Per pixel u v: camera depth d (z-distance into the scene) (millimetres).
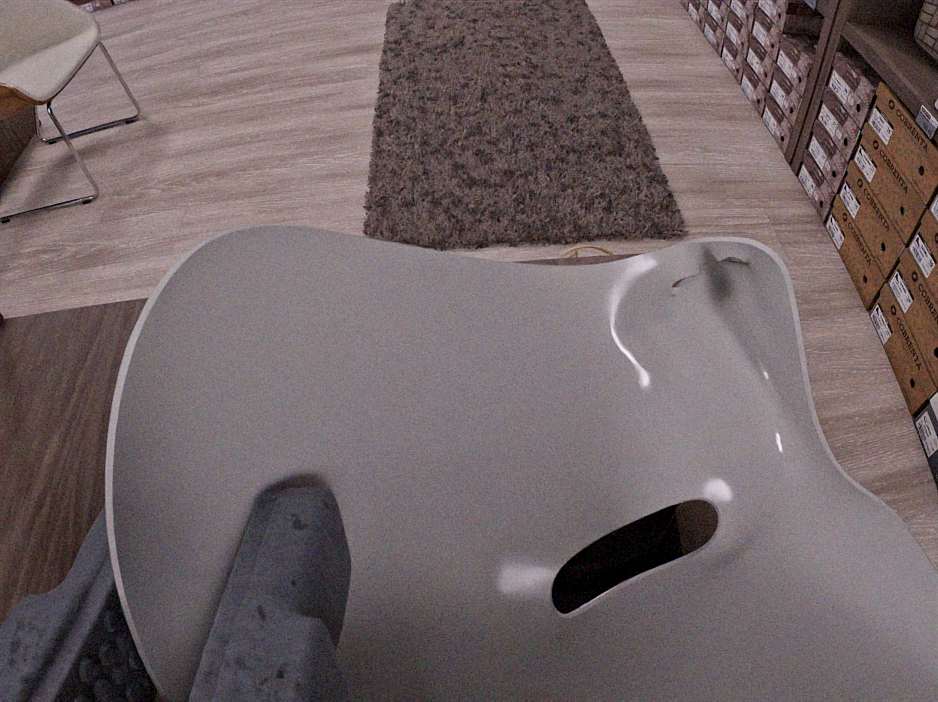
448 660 115
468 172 1675
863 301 1383
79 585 69
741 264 126
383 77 2002
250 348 93
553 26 2170
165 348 79
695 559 125
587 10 2240
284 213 1656
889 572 123
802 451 121
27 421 256
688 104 1873
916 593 119
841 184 1428
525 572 124
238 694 56
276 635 64
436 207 1617
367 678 106
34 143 2075
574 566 183
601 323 124
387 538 114
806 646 132
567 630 127
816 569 130
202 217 1676
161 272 1563
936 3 1071
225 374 90
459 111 1847
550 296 121
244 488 94
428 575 118
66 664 58
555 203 1596
